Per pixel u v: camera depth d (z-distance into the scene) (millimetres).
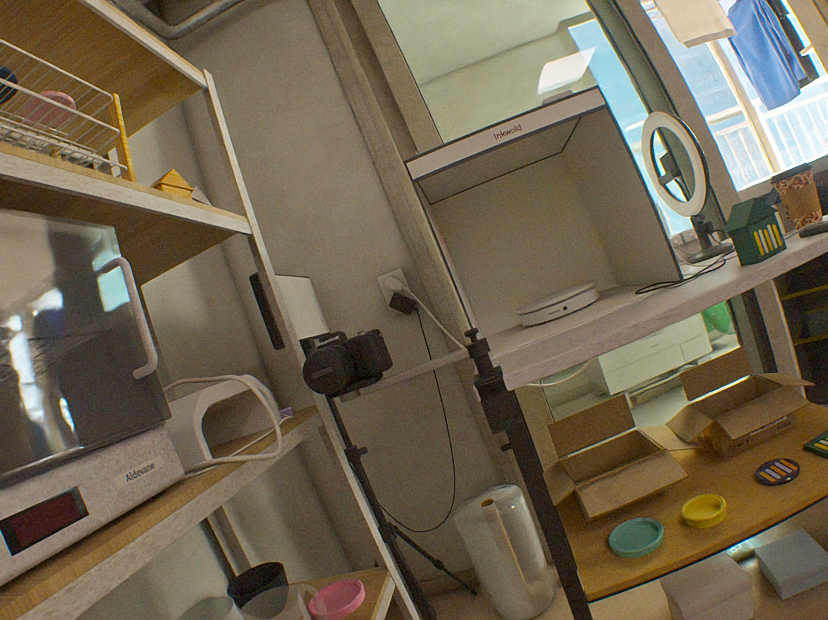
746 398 951
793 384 804
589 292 902
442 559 1244
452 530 1238
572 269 1127
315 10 1268
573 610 609
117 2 1016
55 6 463
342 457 770
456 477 1233
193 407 502
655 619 791
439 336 1235
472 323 843
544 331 811
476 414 1210
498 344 898
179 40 1368
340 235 1276
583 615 606
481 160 955
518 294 1151
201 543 775
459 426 1230
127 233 589
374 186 1257
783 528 836
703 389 978
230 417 688
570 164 1098
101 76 644
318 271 1289
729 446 827
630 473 825
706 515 680
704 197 815
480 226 1164
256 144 1317
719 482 758
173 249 737
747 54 2236
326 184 1281
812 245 519
